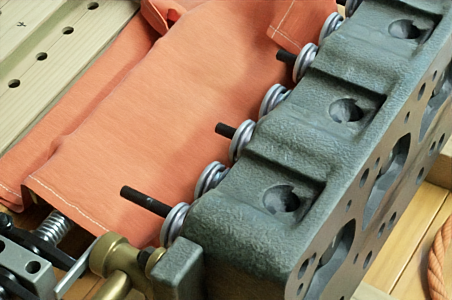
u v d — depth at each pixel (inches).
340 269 21.54
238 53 29.00
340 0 27.55
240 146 22.58
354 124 21.19
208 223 19.03
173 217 21.09
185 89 28.12
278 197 20.07
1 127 28.67
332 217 19.35
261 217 19.13
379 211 22.77
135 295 25.42
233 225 18.95
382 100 21.53
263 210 19.67
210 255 18.98
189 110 27.50
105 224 25.00
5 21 27.59
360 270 23.34
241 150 22.64
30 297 23.55
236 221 19.01
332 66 22.06
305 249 18.55
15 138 28.54
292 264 18.31
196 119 27.40
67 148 26.16
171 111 27.37
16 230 24.86
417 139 23.48
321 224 18.92
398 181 23.36
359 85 21.64
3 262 24.10
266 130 20.62
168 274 18.58
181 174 26.50
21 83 29.89
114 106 27.27
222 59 28.76
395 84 21.49
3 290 23.66
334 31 22.72
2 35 27.20
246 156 20.56
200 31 29.38
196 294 19.56
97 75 30.60
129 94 27.62
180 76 28.39
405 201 24.94
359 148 20.21
